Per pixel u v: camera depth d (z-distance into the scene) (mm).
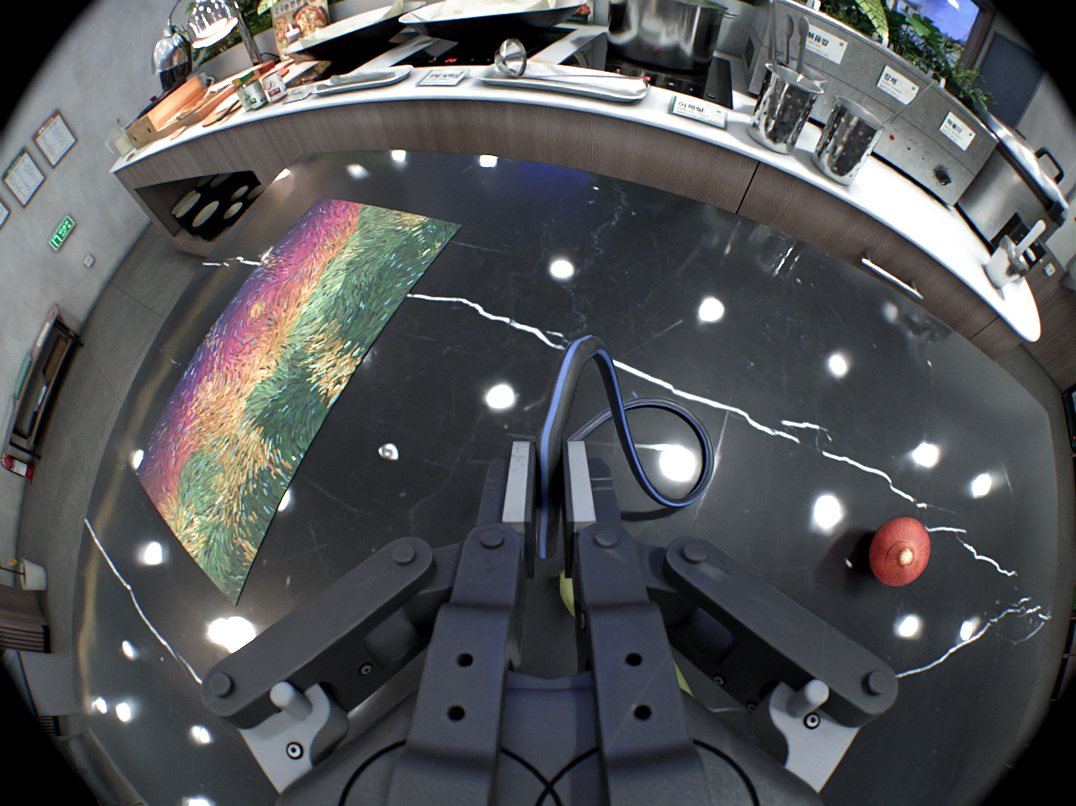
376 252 436
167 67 556
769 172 467
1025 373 1261
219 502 310
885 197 425
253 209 514
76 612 210
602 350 147
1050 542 205
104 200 1420
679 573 66
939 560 258
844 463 317
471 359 371
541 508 115
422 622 73
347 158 548
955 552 257
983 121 260
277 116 630
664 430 339
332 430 344
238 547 292
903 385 351
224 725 205
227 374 373
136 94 1149
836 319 389
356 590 62
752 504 308
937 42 286
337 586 62
